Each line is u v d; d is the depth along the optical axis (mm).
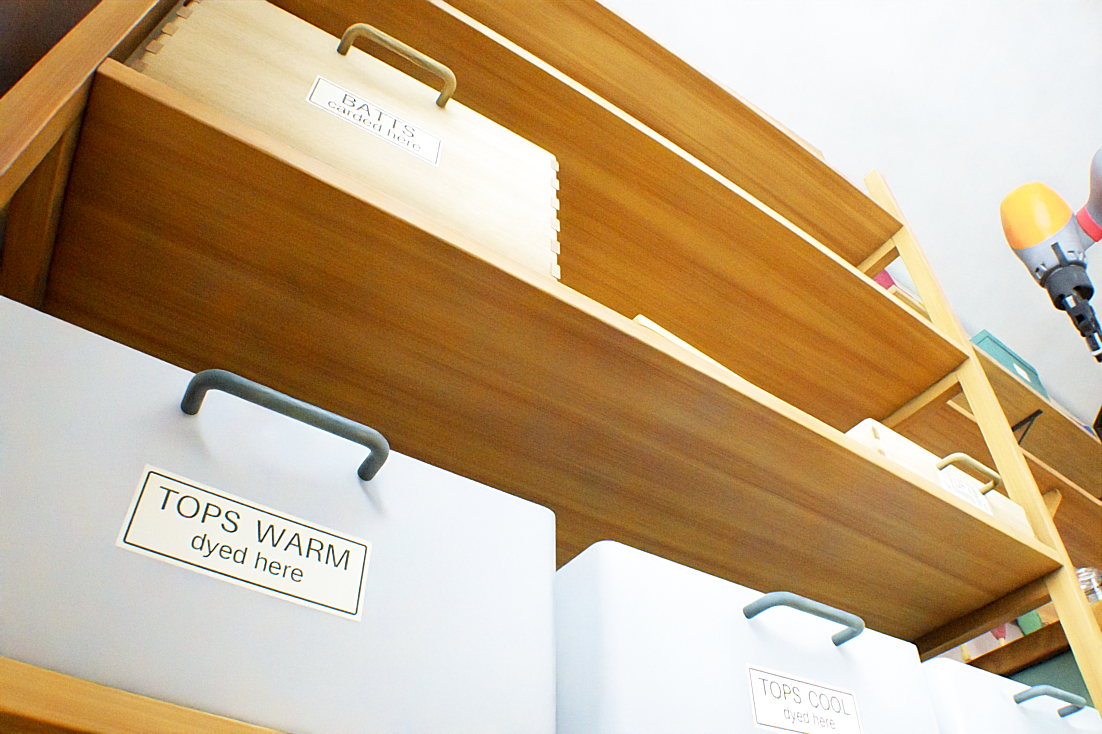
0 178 386
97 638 301
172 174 531
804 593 980
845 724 543
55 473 329
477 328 643
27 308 366
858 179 2453
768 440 749
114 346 383
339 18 823
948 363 1218
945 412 1632
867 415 1312
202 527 356
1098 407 3282
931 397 1248
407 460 451
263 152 521
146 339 650
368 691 356
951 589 986
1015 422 2221
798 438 747
